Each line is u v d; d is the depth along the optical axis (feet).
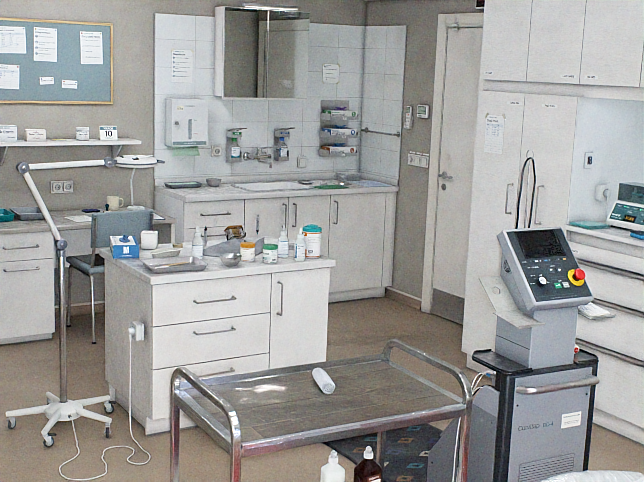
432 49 21.727
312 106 23.505
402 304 23.227
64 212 20.358
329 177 24.131
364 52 24.003
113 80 20.713
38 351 18.544
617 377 15.071
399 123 22.950
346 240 22.733
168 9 21.092
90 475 13.162
